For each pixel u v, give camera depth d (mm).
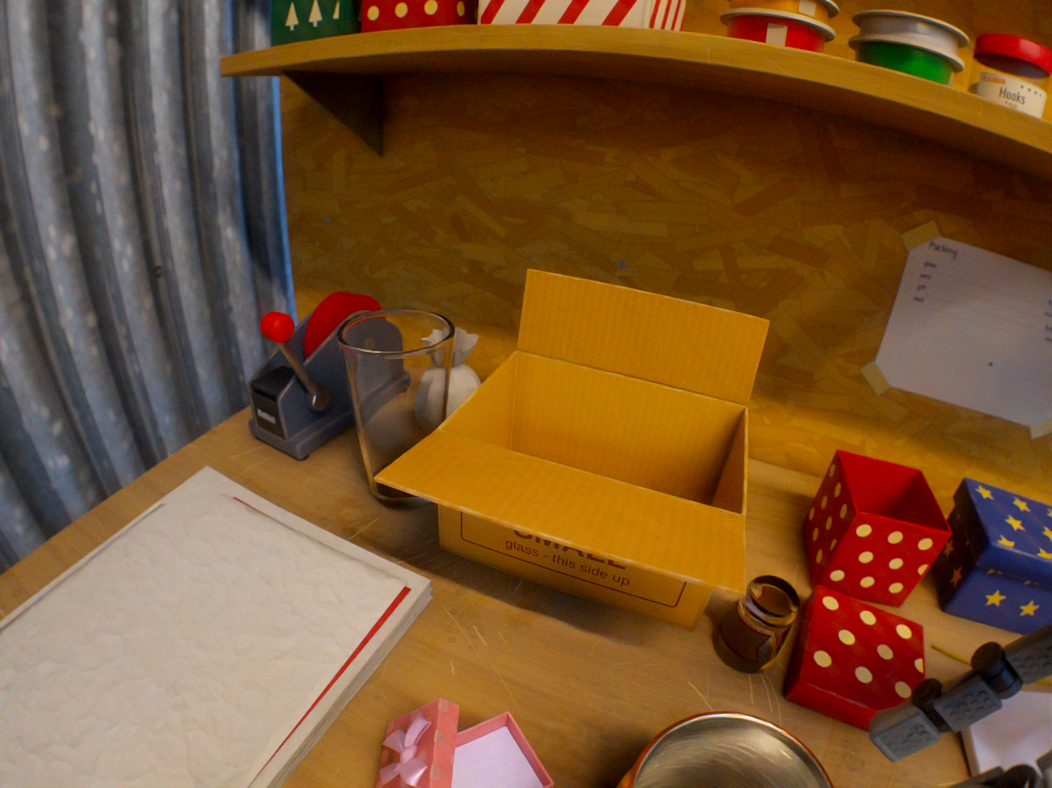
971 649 311
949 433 425
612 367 423
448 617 340
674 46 249
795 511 455
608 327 414
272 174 617
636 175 448
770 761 202
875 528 327
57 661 243
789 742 188
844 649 296
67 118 358
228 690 257
